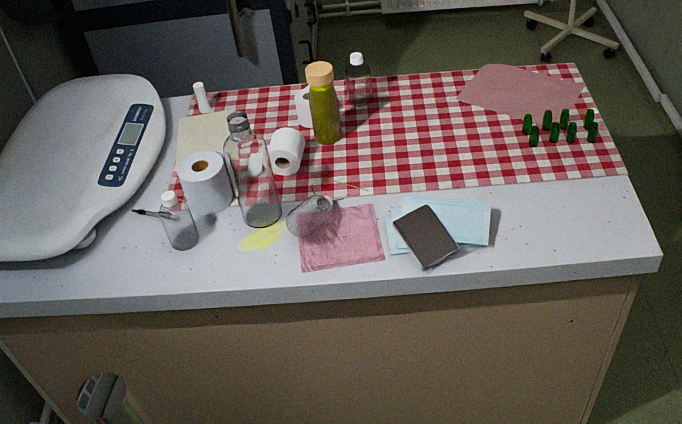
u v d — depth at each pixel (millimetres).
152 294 1291
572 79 1675
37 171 1536
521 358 1540
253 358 1510
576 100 1611
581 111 1578
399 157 1515
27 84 1813
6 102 1774
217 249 1363
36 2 1659
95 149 1565
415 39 3455
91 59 2150
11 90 1804
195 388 1605
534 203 1375
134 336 1444
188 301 1305
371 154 1531
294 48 2240
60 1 1786
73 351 1488
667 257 2278
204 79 2228
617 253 1257
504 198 1393
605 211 1339
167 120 1705
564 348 1517
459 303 1379
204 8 2038
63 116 1685
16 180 1516
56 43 2103
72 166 1536
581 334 1479
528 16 3387
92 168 1507
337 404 1669
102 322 1406
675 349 2009
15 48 1835
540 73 1705
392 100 1673
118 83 1726
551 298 1378
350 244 1339
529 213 1356
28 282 1340
